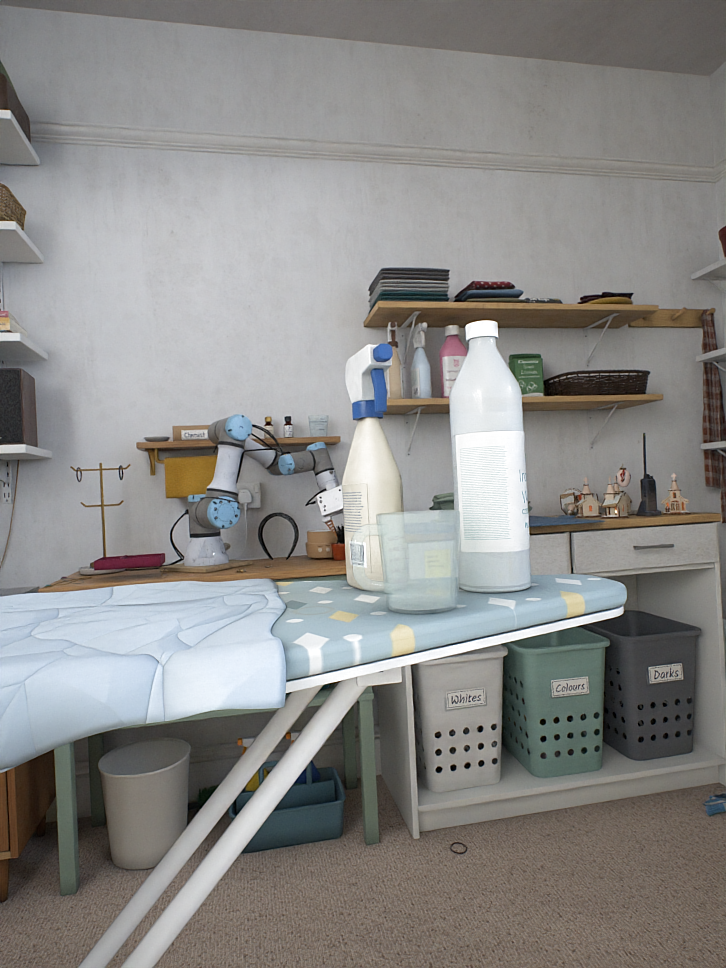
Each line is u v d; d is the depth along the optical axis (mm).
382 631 464
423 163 2186
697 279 2286
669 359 2380
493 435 598
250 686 388
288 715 634
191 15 2004
